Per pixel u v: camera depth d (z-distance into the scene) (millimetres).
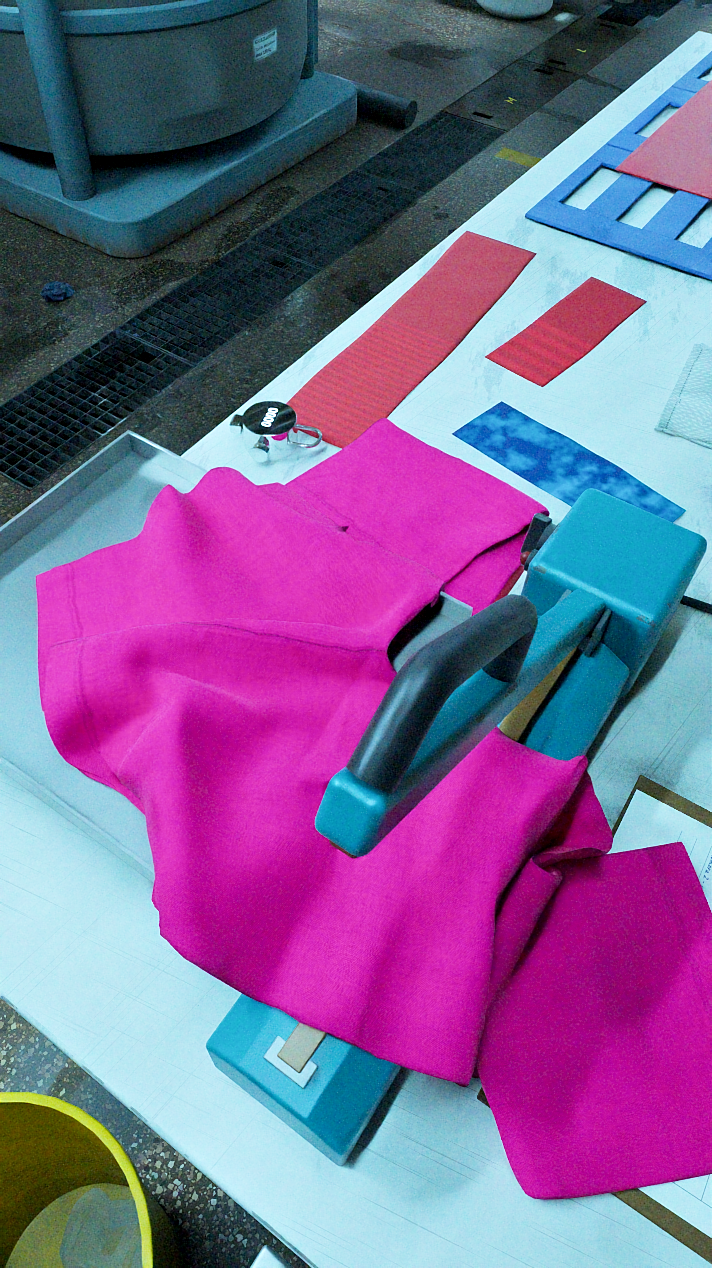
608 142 1135
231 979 422
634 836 548
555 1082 451
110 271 2548
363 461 753
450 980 426
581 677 551
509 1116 441
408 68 3505
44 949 502
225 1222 1150
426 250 2655
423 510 716
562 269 961
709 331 894
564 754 525
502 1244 421
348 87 3089
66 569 593
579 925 499
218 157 2743
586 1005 471
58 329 2367
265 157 2823
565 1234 424
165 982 492
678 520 726
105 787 496
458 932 432
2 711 525
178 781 453
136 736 497
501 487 723
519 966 488
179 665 521
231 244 2653
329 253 2653
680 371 851
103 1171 1097
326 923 451
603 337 882
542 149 3087
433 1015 422
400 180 2931
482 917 431
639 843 545
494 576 675
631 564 562
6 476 2012
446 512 715
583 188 1076
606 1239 423
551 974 485
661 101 1218
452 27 3789
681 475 759
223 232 2696
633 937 503
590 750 590
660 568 560
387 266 2595
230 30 2418
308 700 528
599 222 1008
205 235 2683
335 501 722
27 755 507
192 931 415
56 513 628
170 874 424
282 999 427
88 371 2273
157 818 443
